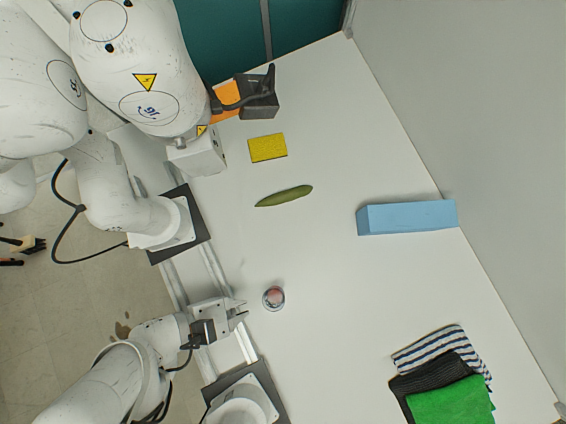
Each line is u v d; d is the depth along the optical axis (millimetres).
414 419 667
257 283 740
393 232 697
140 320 1507
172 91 197
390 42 692
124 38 167
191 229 721
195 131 257
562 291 543
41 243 1539
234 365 711
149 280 1537
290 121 806
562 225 484
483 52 480
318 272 743
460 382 639
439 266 743
